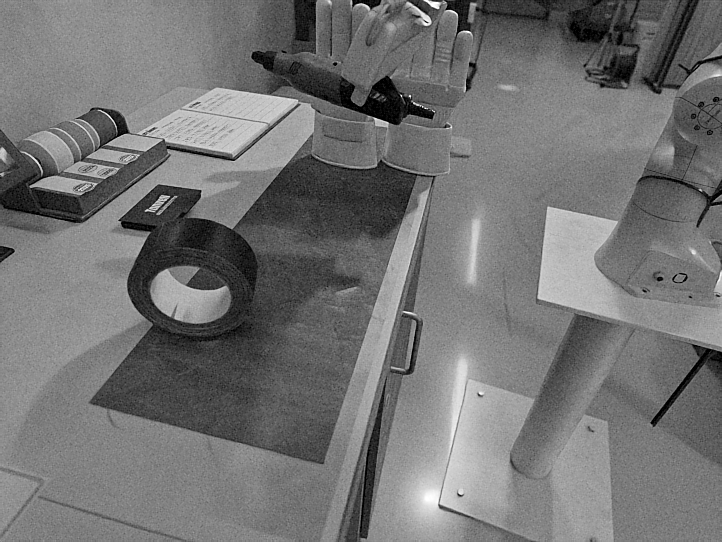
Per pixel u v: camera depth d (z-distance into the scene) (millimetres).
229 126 903
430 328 1768
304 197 729
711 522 1250
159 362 466
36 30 727
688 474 1354
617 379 1617
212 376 456
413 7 529
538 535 1194
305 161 825
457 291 1941
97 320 509
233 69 1348
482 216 2408
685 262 794
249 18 1385
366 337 508
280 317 523
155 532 347
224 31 1263
